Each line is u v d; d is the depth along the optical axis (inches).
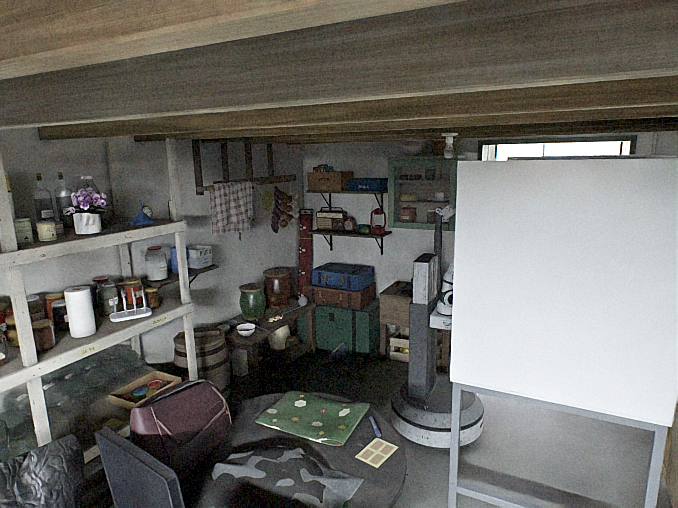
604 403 72.22
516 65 29.94
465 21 30.80
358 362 158.47
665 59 26.38
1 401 88.95
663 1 25.90
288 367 158.33
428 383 116.77
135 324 90.28
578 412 74.95
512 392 79.03
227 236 144.73
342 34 34.92
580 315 71.26
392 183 153.93
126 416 93.40
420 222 152.55
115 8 17.05
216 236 140.15
